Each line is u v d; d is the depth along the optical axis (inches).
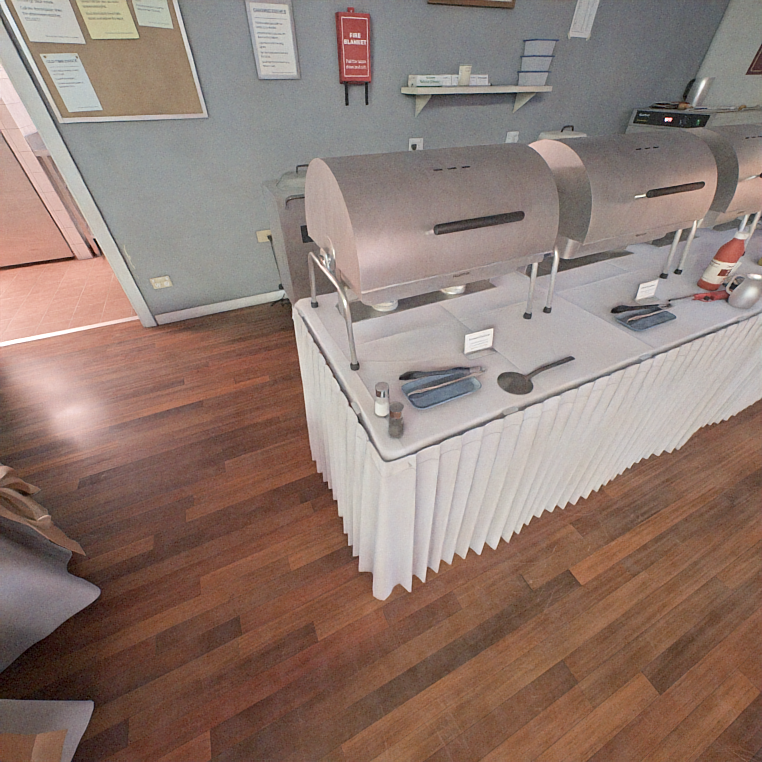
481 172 32.97
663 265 57.78
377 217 29.03
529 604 45.87
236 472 61.35
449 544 46.25
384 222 29.27
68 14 60.50
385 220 29.29
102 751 35.94
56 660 41.57
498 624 44.20
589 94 113.01
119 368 83.47
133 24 64.15
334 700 38.84
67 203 126.86
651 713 37.99
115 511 55.87
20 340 92.31
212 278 97.33
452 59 90.25
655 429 55.02
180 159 78.99
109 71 66.44
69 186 73.81
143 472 61.40
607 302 48.20
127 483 59.74
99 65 65.48
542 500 51.95
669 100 128.41
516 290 50.98
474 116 101.44
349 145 92.00
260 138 82.96
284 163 88.14
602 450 48.21
